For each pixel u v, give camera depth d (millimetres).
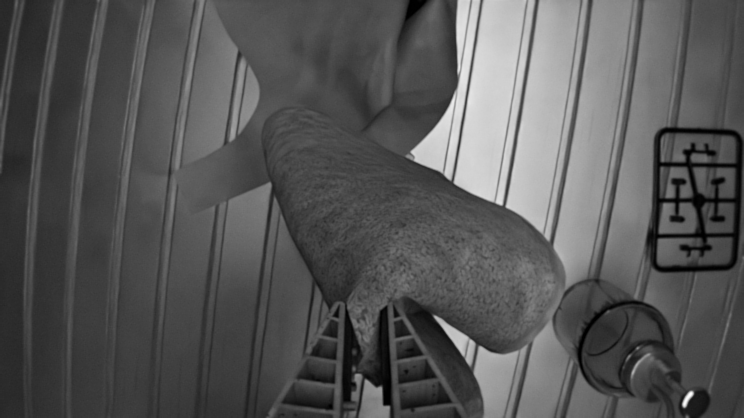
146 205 512
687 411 308
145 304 523
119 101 503
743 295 501
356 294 166
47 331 531
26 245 522
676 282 502
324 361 149
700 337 507
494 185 499
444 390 139
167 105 502
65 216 517
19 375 538
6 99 514
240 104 501
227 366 526
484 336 214
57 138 509
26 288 528
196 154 506
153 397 543
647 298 505
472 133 495
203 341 529
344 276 187
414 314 277
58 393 538
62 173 512
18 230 520
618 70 484
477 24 489
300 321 519
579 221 500
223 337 523
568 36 483
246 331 522
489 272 203
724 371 510
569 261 504
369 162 323
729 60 480
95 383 534
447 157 510
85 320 527
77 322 528
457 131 507
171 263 517
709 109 484
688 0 479
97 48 510
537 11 481
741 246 501
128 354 529
